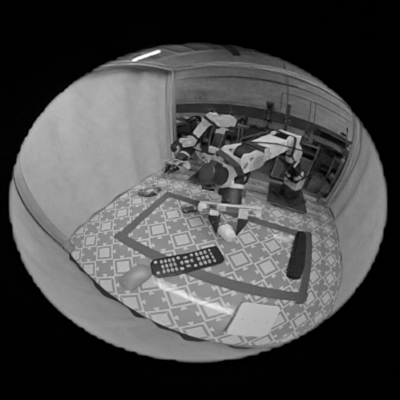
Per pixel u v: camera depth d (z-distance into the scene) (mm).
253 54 1138
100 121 362
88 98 241
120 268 337
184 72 2604
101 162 468
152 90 455
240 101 2909
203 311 251
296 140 296
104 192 530
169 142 764
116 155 512
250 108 2955
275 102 2472
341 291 180
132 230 459
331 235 423
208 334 188
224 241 437
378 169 140
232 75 2280
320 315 142
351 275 190
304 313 187
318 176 1860
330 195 549
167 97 547
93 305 128
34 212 208
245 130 2837
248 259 380
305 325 134
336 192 505
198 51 1575
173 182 718
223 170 308
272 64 1319
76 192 402
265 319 199
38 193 238
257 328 178
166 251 402
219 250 381
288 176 527
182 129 3525
